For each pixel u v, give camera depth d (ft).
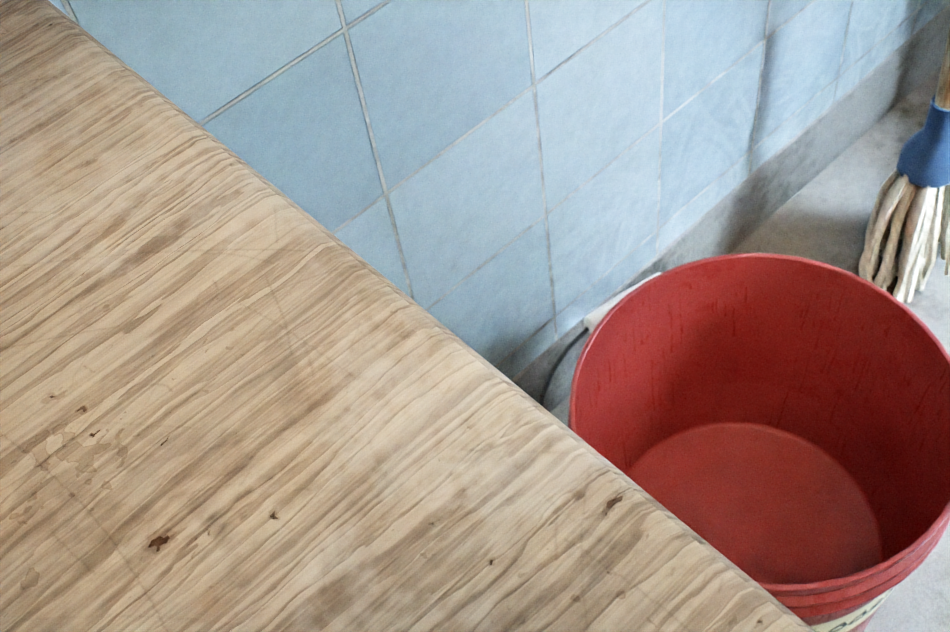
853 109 4.463
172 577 0.623
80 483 0.664
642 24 3.093
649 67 3.241
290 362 0.702
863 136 4.690
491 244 3.171
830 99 4.275
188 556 0.629
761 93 3.837
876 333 3.220
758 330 3.464
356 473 0.651
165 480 0.660
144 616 0.611
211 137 0.836
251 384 0.694
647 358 3.443
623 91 3.214
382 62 2.459
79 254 0.772
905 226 3.958
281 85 2.290
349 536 0.627
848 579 2.642
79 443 0.681
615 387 3.390
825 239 4.389
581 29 2.907
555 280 3.547
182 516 0.645
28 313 0.745
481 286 3.257
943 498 2.899
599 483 0.633
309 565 0.619
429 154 2.751
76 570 0.631
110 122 0.848
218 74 2.161
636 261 3.875
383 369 0.692
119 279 0.755
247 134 2.299
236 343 0.714
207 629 0.603
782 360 3.541
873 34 4.222
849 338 3.318
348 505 0.639
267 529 0.635
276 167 2.409
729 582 0.592
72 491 0.661
